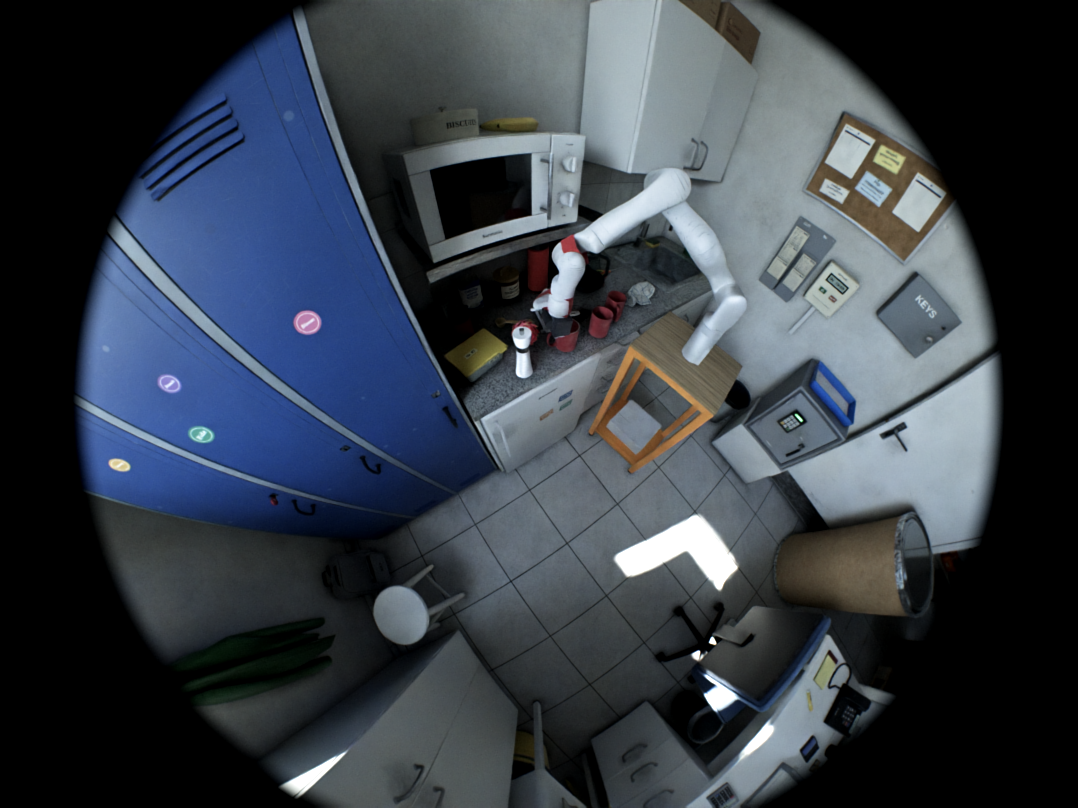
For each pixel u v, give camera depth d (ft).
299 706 0.996
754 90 1.509
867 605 1.492
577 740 2.316
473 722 1.729
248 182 0.405
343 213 0.762
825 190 1.723
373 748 0.709
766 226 2.923
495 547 4.345
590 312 3.287
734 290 1.933
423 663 2.195
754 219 3.033
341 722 0.952
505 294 3.194
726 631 2.241
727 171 2.862
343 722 0.952
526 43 1.110
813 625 1.277
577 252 1.765
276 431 1.259
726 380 2.693
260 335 0.843
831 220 1.923
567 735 2.388
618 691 2.855
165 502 0.706
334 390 1.414
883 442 2.138
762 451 4.115
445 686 1.978
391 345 1.486
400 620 2.517
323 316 1.043
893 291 1.538
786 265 2.917
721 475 4.995
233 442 1.029
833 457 3.166
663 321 3.177
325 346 1.167
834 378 2.872
